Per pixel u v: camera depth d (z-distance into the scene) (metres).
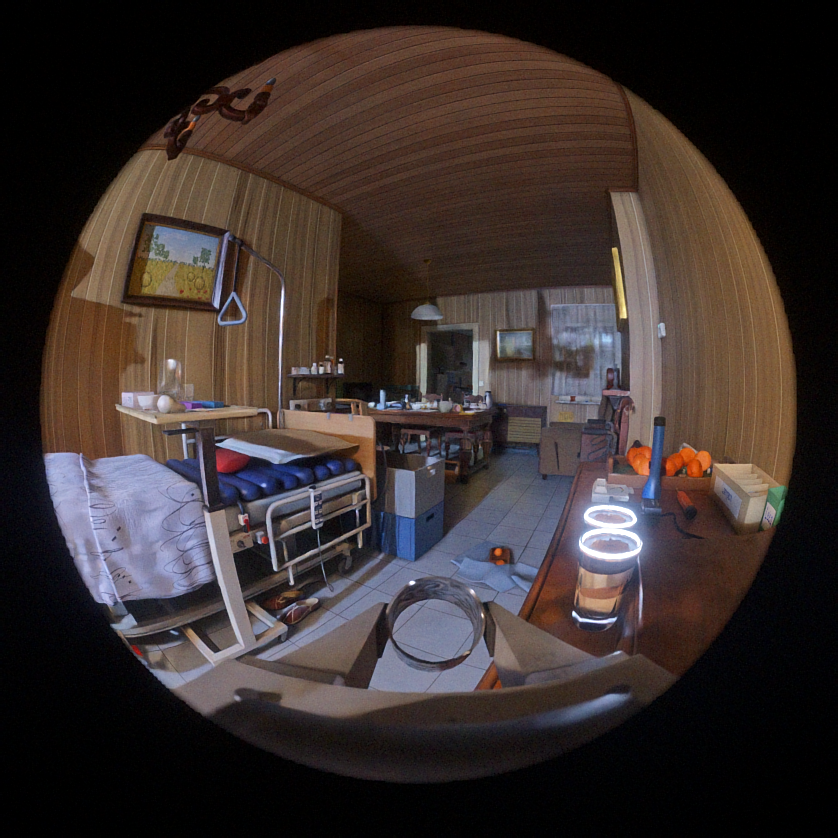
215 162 1.614
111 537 0.677
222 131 1.322
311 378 2.682
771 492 0.247
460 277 5.000
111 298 1.226
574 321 4.810
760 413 0.507
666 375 1.863
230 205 1.834
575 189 2.200
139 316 1.423
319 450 1.724
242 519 1.190
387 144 1.824
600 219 2.633
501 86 1.164
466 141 1.772
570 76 0.890
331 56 0.866
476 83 1.167
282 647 1.129
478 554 2.106
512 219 2.938
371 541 2.184
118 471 1.057
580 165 1.840
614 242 2.671
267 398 2.312
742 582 0.125
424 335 6.406
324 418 2.102
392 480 2.067
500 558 1.976
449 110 1.449
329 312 2.811
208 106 0.468
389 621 0.140
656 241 1.715
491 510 2.922
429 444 4.764
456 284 5.396
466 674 1.039
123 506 0.768
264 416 2.294
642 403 2.115
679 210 1.010
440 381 7.937
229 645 1.048
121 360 1.348
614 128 1.274
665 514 0.427
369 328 6.533
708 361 0.986
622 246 2.083
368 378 6.585
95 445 1.197
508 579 1.716
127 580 0.687
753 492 0.327
